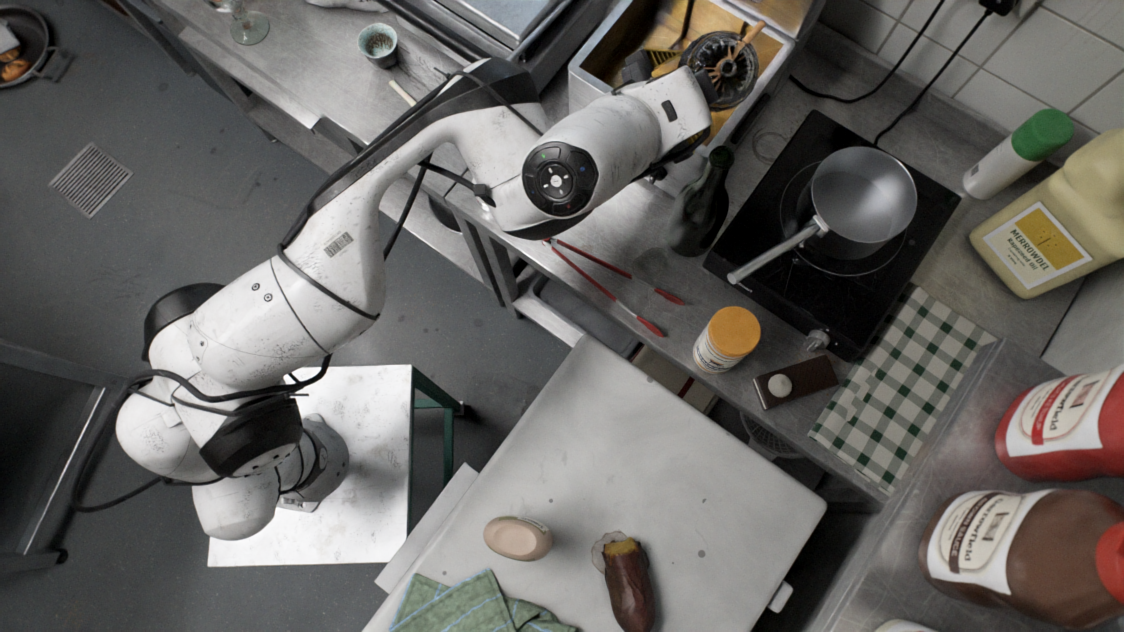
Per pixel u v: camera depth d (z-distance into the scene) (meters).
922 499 0.491
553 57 1.246
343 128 1.312
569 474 1.184
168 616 1.943
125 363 2.130
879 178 1.154
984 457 0.497
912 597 0.475
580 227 1.244
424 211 2.016
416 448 2.043
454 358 2.108
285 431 0.732
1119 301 1.063
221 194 2.266
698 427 1.199
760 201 1.178
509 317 2.136
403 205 2.023
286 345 0.662
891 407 1.144
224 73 1.948
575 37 1.276
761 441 1.785
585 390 1.220
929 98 1.239
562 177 0.625
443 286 2.167
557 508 1.170
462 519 1.170
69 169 2.300
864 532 1.380
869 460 1.121
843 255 1.128
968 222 1.227
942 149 1.264
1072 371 1.056
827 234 1.092
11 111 2.364
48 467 2.056
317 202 0.671
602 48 1.141
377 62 1.299
